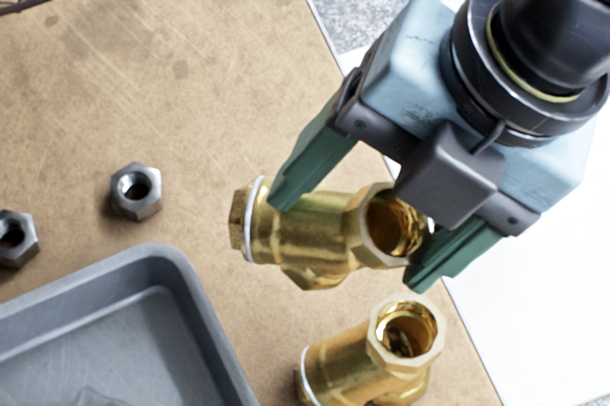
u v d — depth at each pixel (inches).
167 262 31.79
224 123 34.81
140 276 32.25
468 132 22.38
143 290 32.70
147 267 32.07
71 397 31.80
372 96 22.50
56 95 35.18
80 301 31.95
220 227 33.66
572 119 21.44
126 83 35.30
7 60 35.61
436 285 33.00
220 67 35.46
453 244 25.16
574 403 66.86
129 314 32.61
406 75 21.97
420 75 21.99
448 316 32.68
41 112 34.99
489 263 69.85
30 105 35.07
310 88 35.19
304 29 35.89
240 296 32.93
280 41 35.75
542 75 21.15
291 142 34.57
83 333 32.43
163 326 32.48
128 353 32.22
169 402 31.74
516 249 70.14
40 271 33.24
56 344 32.33
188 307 31.85
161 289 32.77
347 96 23.83
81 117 34.92
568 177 22.54
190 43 35.76
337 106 23.62
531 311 68.79
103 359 32.17
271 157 34.41
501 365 67.68
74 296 31.71
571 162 22.63
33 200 34.00
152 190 33.37
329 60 35.51
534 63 21.05
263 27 35.93
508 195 23.30
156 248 31.75
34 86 35.29
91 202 33.96
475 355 32.30
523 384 67.28
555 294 69.14
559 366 67.63
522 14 20.91
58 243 33.53
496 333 68.35
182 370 32.04
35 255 33.39
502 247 70.19
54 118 34.91
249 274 33.16
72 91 35.22
